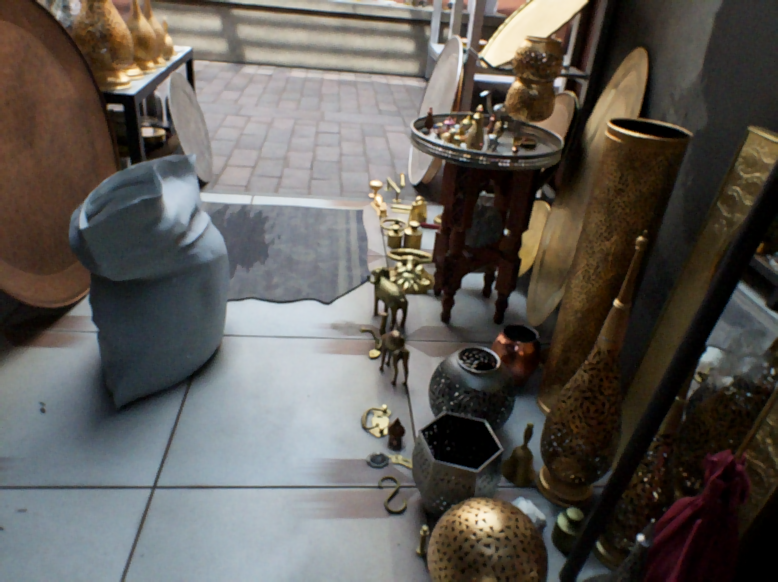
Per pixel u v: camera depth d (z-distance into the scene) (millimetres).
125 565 764
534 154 1092
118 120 1902
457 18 2106
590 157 1224
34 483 862
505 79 2893
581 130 1317
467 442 907
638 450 674
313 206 1878
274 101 3081
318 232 1699
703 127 905
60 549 775
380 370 1169
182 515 837
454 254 1254
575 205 1253
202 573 763
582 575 810
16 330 1177
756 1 801
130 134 1498
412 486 921
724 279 570
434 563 700
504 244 1398
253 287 1397
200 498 865
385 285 1290
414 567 798
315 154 2364
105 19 1396
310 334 1256
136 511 836
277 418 1025
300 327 1276
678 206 962
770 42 772
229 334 1230
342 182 2107
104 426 972
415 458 856
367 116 2975
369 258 1593
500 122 1222
